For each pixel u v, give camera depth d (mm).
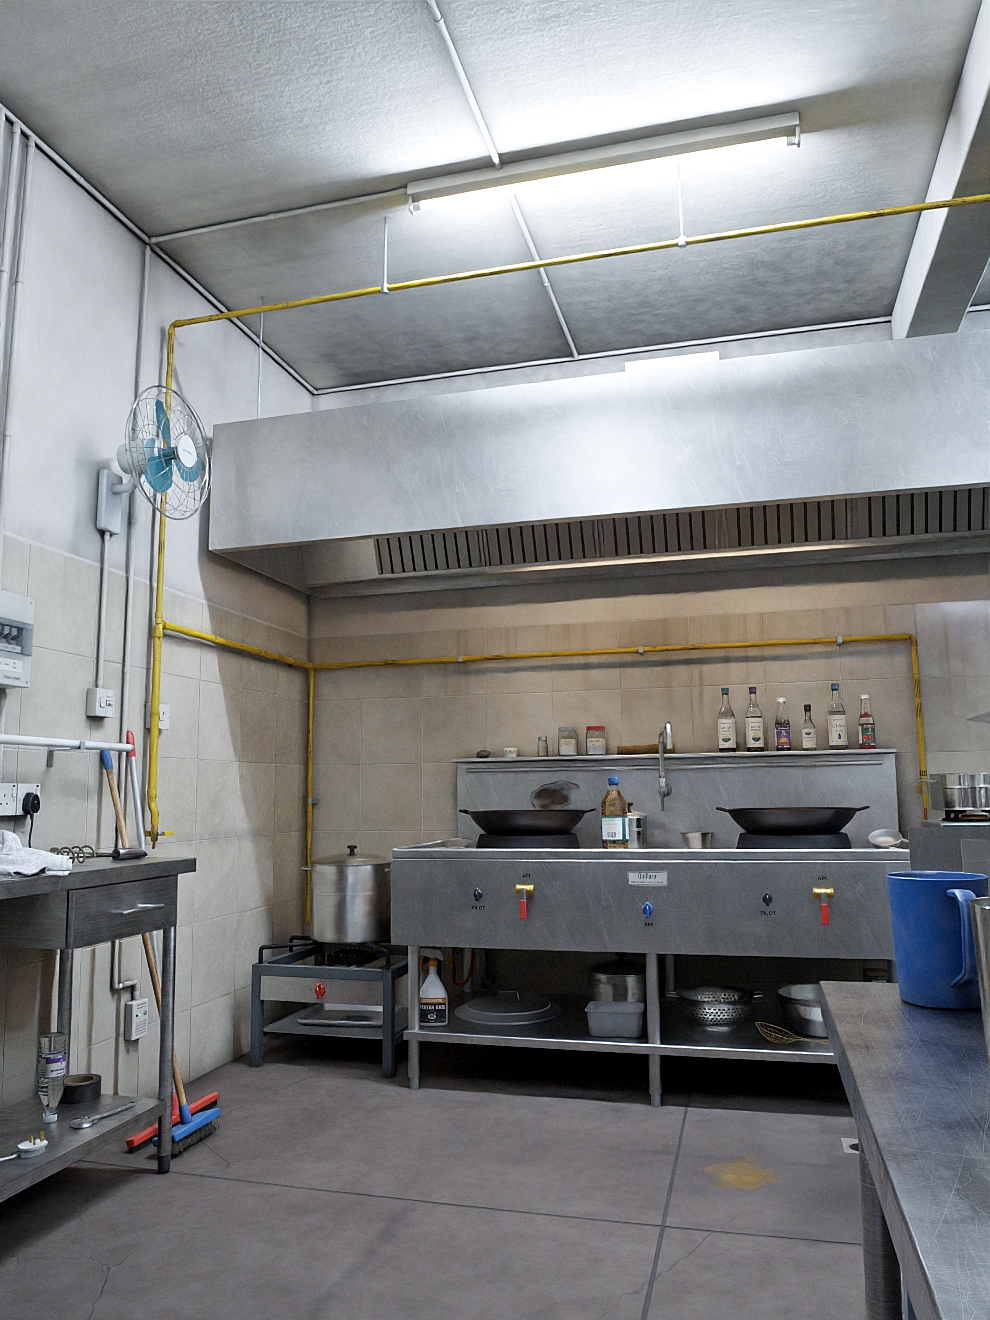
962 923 895
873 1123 617
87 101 2611
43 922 2189
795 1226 2150
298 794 4232
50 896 2193
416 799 4165
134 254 3228
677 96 2632
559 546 3969
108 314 3079
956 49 2452
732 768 3777
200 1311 1814
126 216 3151
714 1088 3184
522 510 3204
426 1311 1814
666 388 3126
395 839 4167
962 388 2877
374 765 4239
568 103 2658
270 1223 2201
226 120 2704
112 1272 1964
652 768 3841
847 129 2766
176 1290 1893
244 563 3742
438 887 3232
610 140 2815
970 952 891
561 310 3829
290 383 4351
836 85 2588
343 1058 3609
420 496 3311
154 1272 1966
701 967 3759
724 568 3928
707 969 3750
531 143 2825
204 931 3452
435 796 4144
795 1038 3065
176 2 2283
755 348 4035
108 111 2653
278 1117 2943
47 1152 2126
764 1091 3141
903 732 3673
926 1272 423
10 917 2215
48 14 2305
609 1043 3053
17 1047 2539
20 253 2662
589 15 2346
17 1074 2535
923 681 3678
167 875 2517
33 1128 2282
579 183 3018
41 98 2593
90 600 2929
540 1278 1937
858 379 2964
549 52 2468
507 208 3147
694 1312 1796
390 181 2997
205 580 3584
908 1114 633
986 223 2874
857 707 3731
